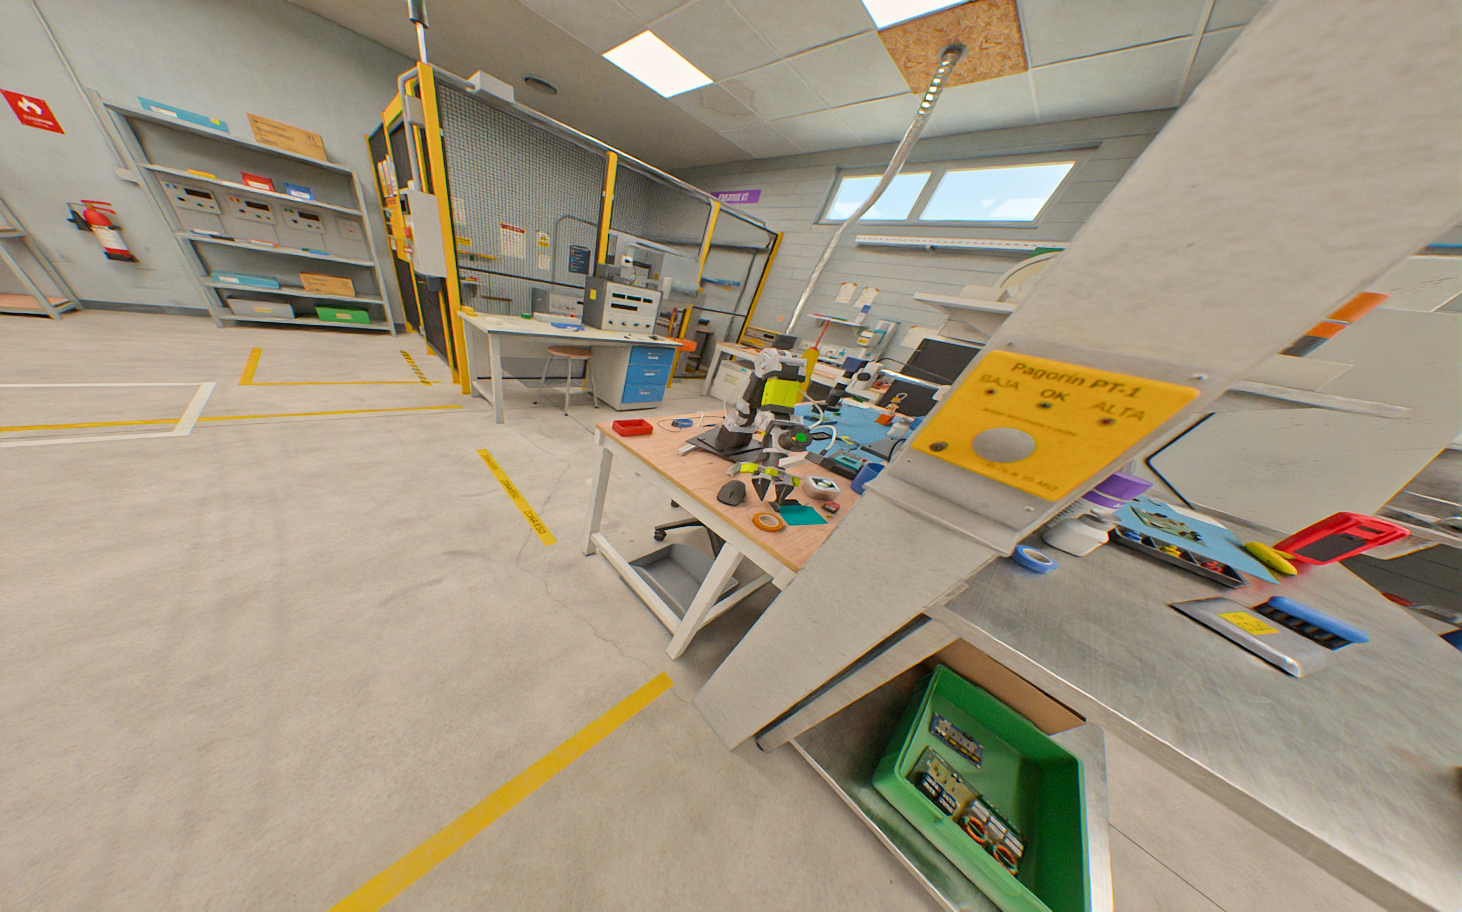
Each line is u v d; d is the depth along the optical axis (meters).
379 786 0.711
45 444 1.400
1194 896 0.793
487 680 0.924
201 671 0.828
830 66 2.097
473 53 2.733
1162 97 1.833
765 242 3.763
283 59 2.672
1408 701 0.470
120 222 2.696
